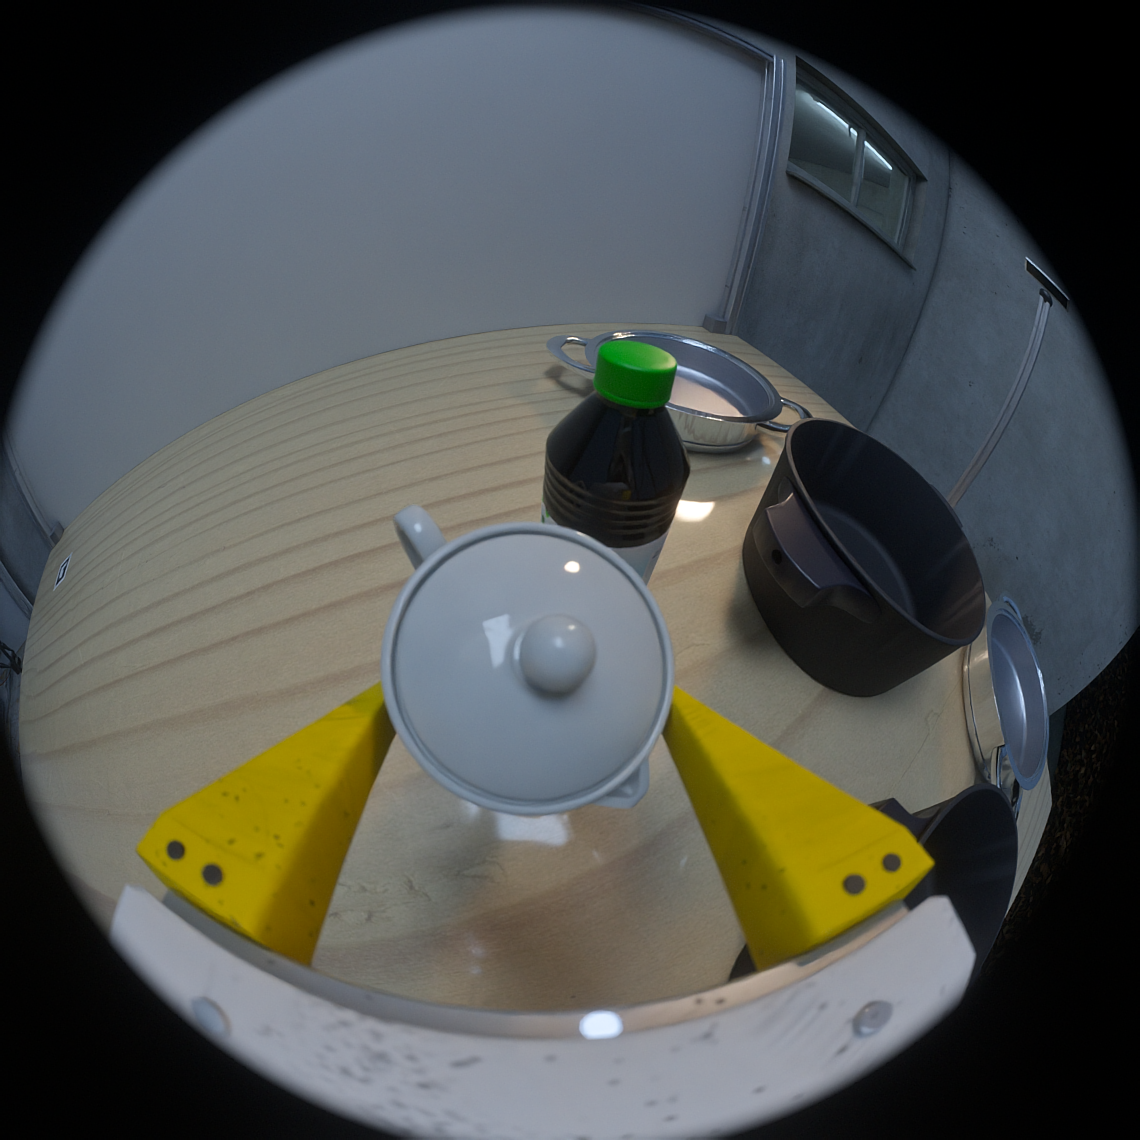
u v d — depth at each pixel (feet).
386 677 0.272
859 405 4.685
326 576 0.982
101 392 0.763
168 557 0.962
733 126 0.936
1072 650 1.585
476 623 0.275
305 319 1.439
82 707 0.512
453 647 0.269
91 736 0.477
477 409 1.474
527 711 0.261
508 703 0.260
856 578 0.646
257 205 0.711
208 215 0.543
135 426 1.143
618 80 0.650
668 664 0.335
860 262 2.357
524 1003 0.434
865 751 0.776
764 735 0.815
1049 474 1.848
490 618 0.277
